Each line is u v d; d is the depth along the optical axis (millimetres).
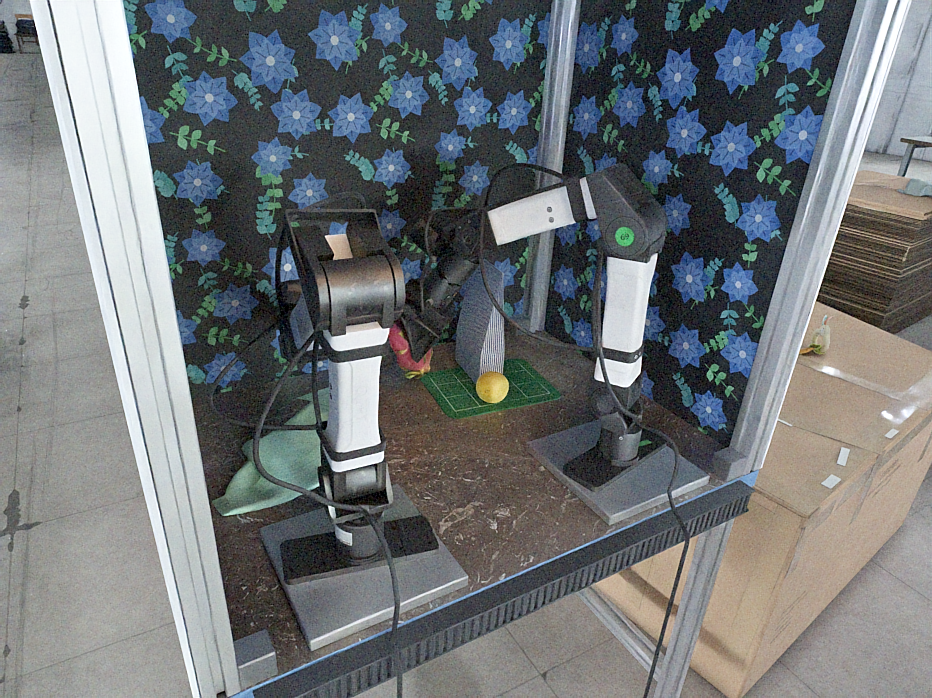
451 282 1080
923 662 1647
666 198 1141
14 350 2906
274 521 928
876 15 765
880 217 3144
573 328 1439
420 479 1025
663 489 1000
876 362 1858
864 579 1890
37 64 15330
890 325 3366
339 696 738
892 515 1902
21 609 1680
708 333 1121
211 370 1203
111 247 450
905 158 4747
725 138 1016
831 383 1736
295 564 821
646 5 1095
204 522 582
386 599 791
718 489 1038
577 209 905
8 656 1559
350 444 757
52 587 1746
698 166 1070
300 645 749
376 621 776
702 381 1153
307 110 1093
